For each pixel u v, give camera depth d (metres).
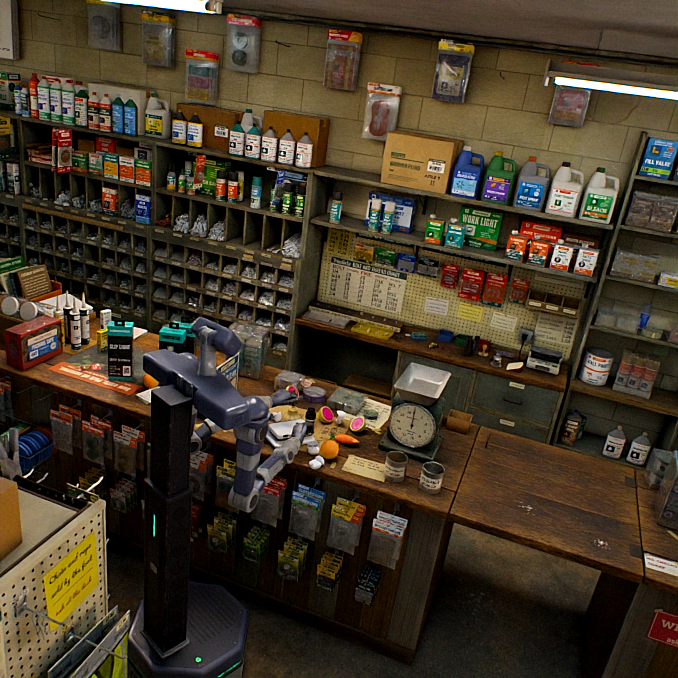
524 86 3.820
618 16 2.089
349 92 4.188
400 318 4.567
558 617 3.452
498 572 3.714
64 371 3.301
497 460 3.032
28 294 3.808
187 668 2.615
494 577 3.672
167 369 2.355
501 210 4.103
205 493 3.156
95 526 1.527
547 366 4.100
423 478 2.719
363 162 4.310
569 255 3.779
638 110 3.658
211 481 3.115
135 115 4.450
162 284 4.897
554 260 3.819
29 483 1.594
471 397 4.197
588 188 3.607
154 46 4.399
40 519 1.474
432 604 3.427
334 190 4.446
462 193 3.845
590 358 4.006
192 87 4.558
